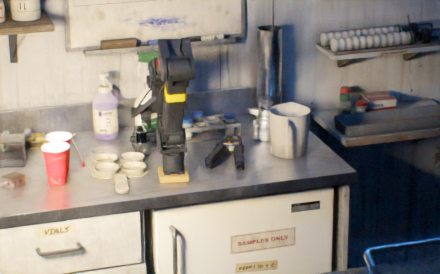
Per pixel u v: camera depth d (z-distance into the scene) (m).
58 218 3.138
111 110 3.599
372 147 4.068
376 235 4.190
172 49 3.140
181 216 3.302
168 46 3.139
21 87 3.618
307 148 3.554
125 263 3.257
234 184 3.286
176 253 3.285
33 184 3.294
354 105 3.993
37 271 3.184
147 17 3.652
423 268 2.238
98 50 3.587
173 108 3.195
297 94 3.915
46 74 3.628
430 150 4.144
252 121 3.790
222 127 3.624
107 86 3.606
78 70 3.655
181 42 3.155
